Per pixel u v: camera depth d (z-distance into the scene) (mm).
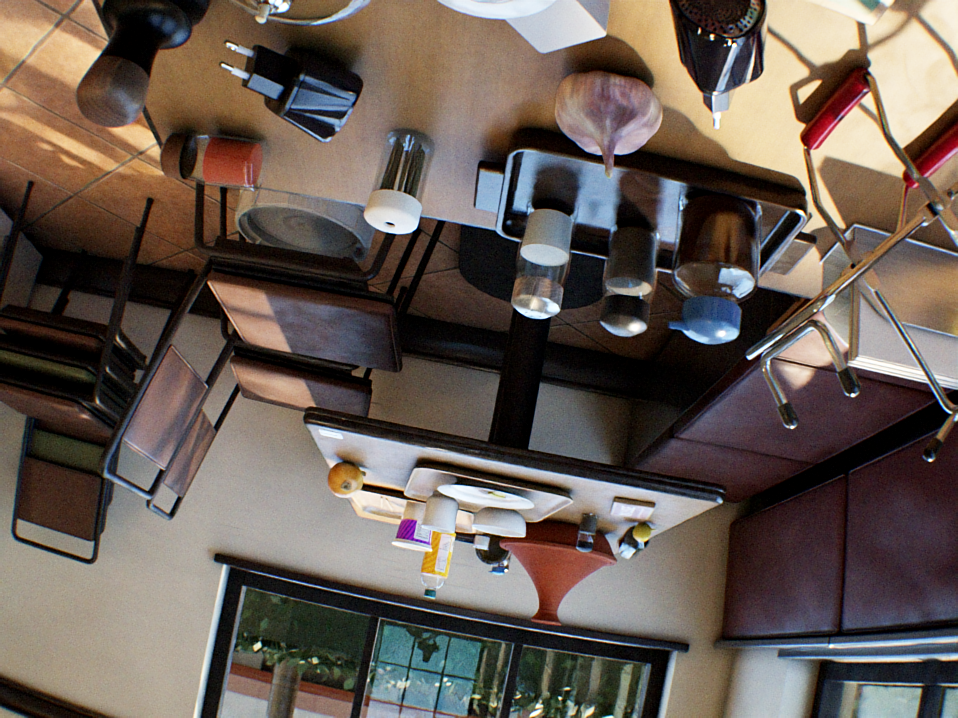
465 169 615
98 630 2694
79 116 2072
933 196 386
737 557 2723
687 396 2219
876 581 1750
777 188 542
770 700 2346
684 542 2886
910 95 424
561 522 2020
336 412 1529
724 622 2766
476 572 2828
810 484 2399
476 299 2809
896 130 457
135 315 3024
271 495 2867
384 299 1710
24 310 2490
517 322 1957
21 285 2881
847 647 1869
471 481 1687
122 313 2453
